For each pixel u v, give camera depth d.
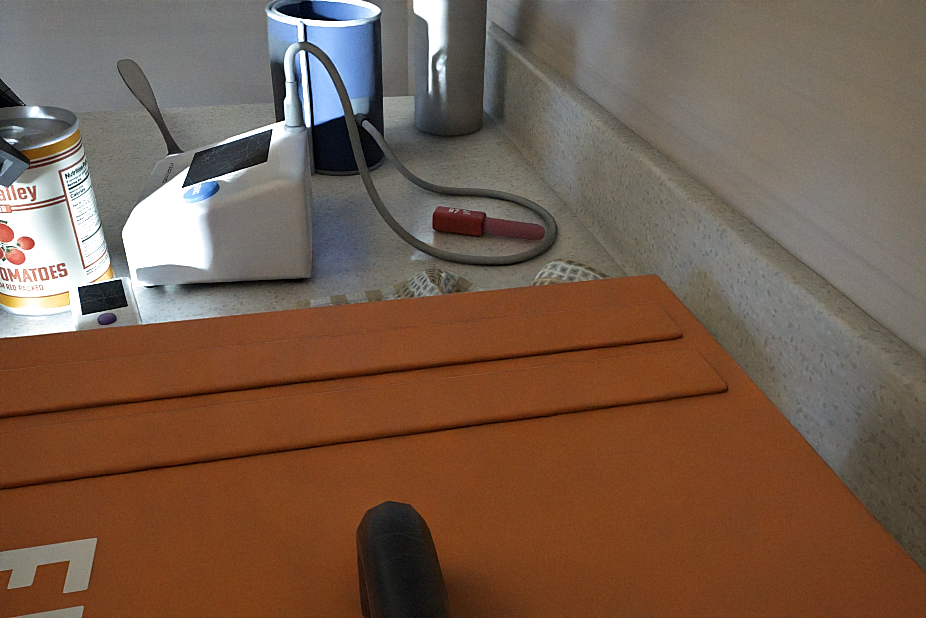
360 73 0.655
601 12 0.609
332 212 0.631
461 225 0.597
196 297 0.516
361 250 0.577
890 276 0.351
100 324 0.430
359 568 0.164
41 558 0.182
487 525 0.195
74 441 0.213
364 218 0.623
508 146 0.769
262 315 0.273
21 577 0.177
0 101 0.489
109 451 0.210
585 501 0.202
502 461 0.214
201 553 0.185
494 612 0.173
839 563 0.187
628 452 0.219
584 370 0.246
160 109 0.837
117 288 0.461
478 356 0.252
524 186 0.686
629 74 0.575
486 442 0.221
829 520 0.199
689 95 0.498
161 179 0.554
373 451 0.216
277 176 0.499
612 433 0.225
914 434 0.321
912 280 0.339
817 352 0.374
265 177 0.503
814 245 0.398
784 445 0.223
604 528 0.195
